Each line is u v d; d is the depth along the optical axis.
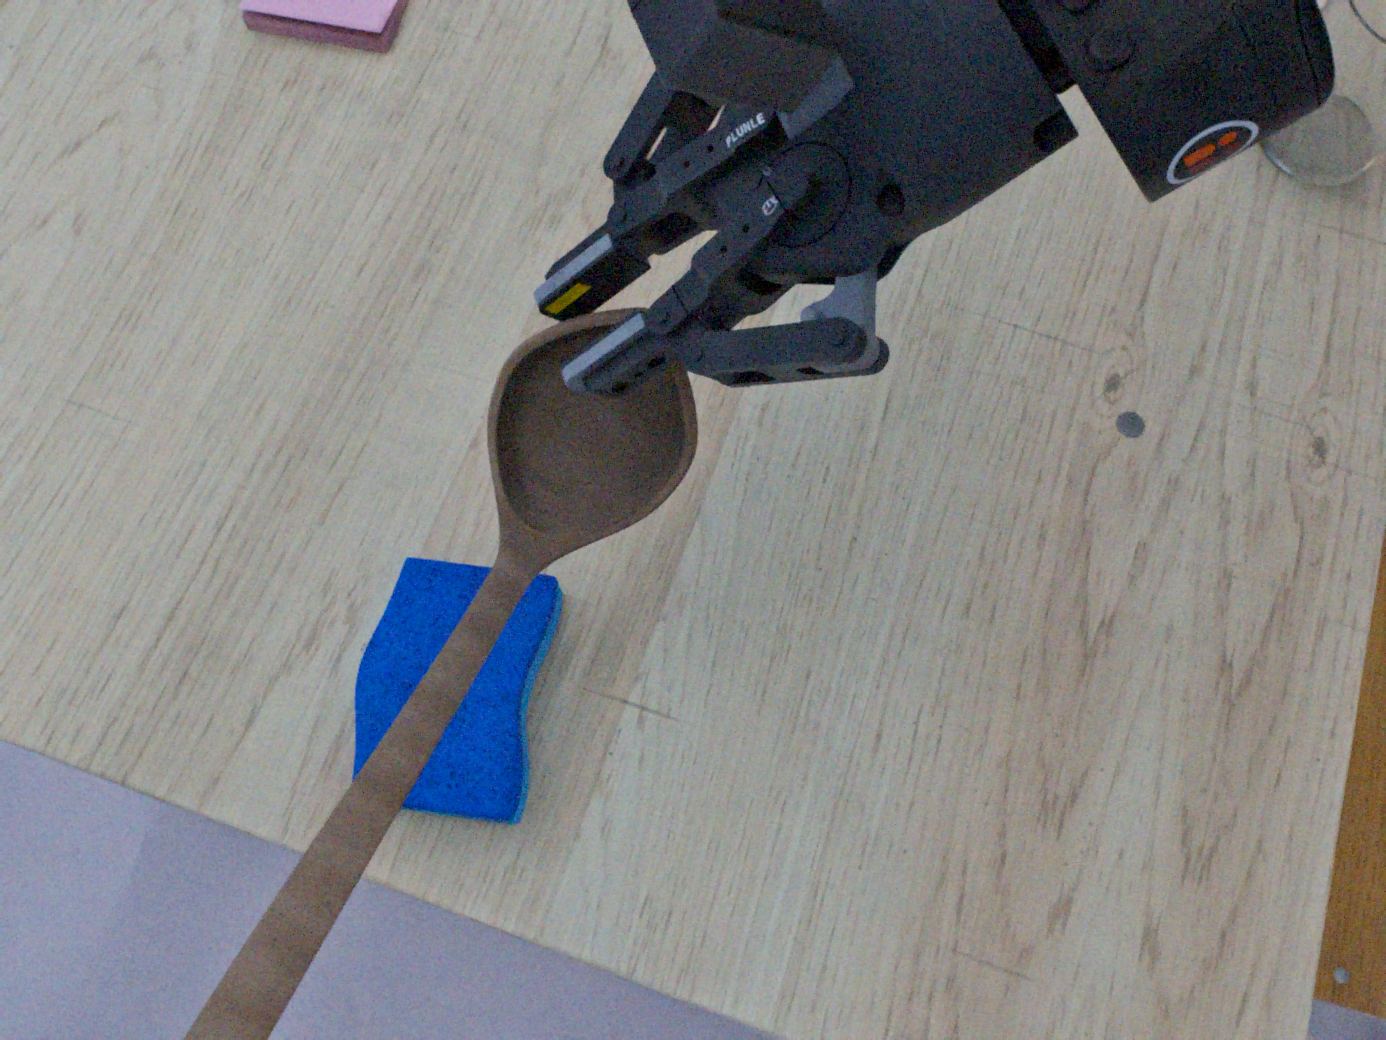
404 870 0.445
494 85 0.575
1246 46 0.253
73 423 0.508
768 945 0.437
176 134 0.562
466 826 0.451
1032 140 0.300
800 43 0.257
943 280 0.539
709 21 0.242
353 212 0.548
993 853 0.450
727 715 0.467
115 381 0.515
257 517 0.494
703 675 0.473
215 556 0.488
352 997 1.108
